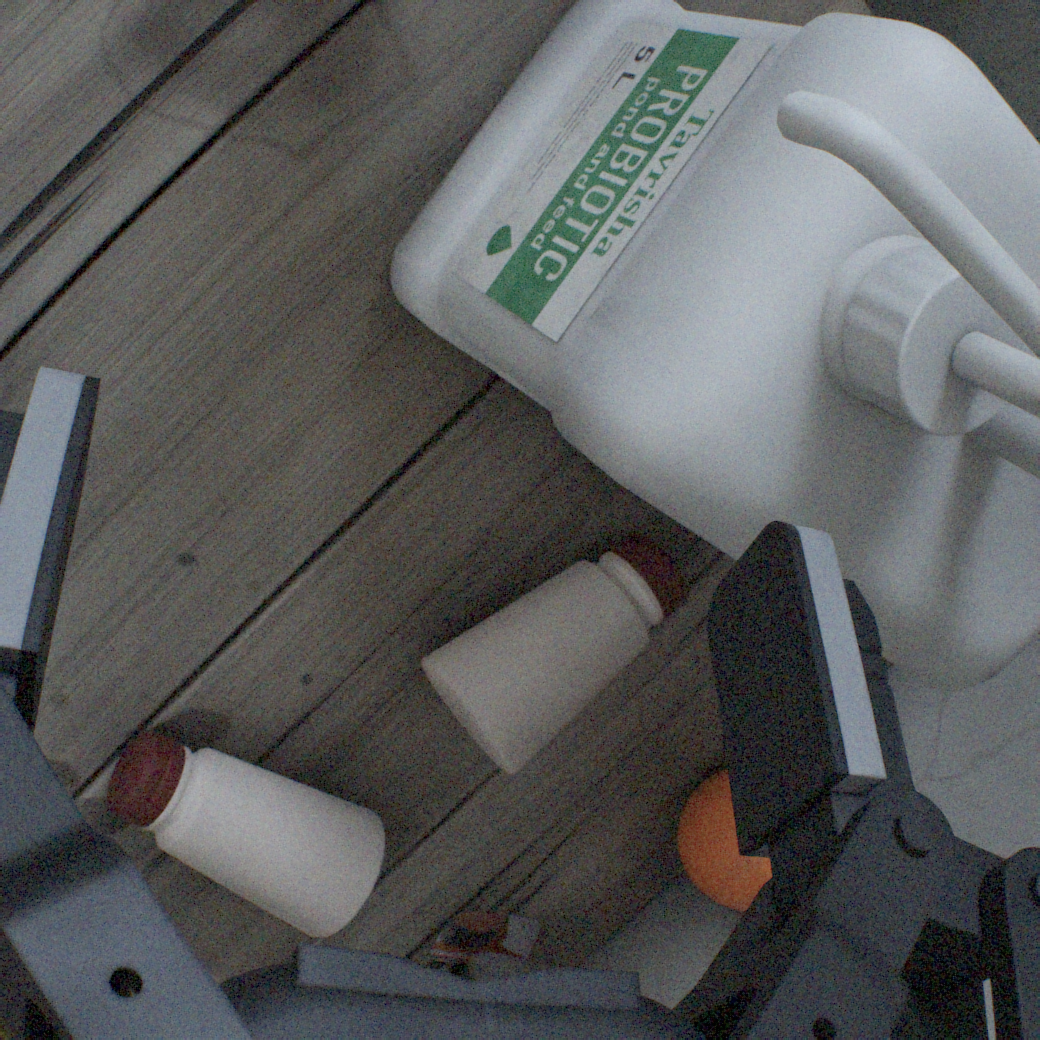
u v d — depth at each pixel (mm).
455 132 462
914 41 296
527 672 509
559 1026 104
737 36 358
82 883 91
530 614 522
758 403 301
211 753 504
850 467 320
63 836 98
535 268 381
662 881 674
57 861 93
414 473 513
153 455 467
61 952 87
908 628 358
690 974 635
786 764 143
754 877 585
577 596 524
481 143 445
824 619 146
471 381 507
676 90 368
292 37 422
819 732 138
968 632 366
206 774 492
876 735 138
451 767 582
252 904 570
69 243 421
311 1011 97
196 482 478
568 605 522
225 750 530
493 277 398
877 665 150
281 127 435
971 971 135
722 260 307
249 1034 88
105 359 444
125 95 408
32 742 102
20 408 439
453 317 425
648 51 392
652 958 657
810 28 324
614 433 313
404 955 622
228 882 499
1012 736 606
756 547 160
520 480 534
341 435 494
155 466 469
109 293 435
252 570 502
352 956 103
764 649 153
